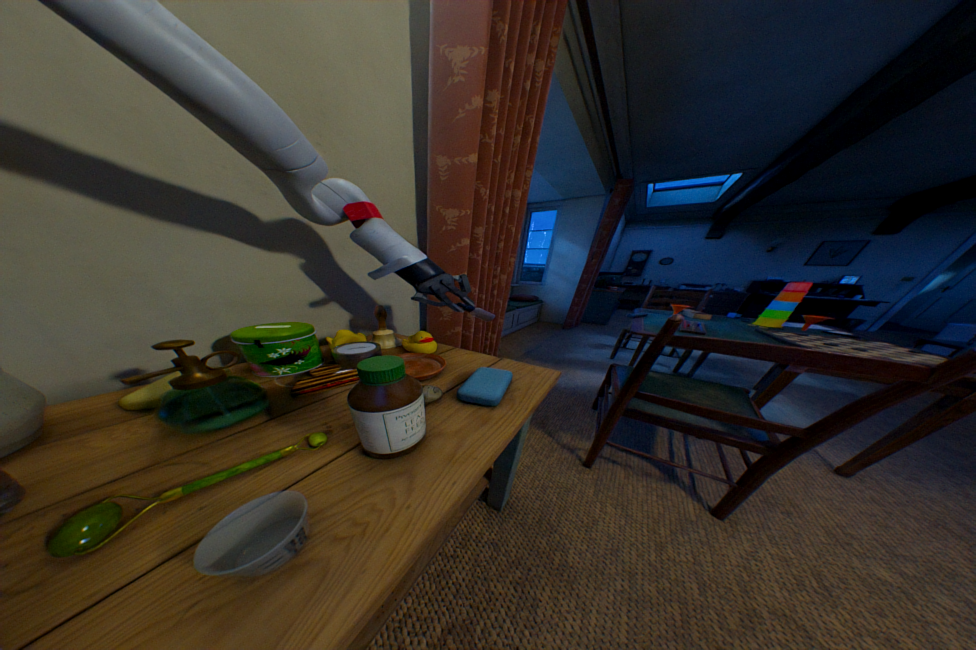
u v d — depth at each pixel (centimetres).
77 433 24.6
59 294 28.1
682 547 59.2
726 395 77.3
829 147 154.9
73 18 13.5
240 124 19.5
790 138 170.2
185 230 33.9
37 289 27.0
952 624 47.4
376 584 13.7
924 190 254.6
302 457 22.6
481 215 63.5
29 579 13.5
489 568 53.6
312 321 52.3
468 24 42.2
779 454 55.0
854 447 97.4
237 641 11.5
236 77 17.7
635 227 416.1
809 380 161.8
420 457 23.1
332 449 23.7
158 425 26.2
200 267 36.3
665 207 351.3
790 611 48.4
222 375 25.7
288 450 22.4
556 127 125.9
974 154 182.3
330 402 31.8
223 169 34.7
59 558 14.4
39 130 24.2
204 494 18.7
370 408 18.6
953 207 267.6
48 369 29.3
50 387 29.8
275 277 44.2
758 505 70.9
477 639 43.3
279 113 20.5
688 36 100.7
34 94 23.4
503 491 60.2
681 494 73.6
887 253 301.7
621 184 204.9
